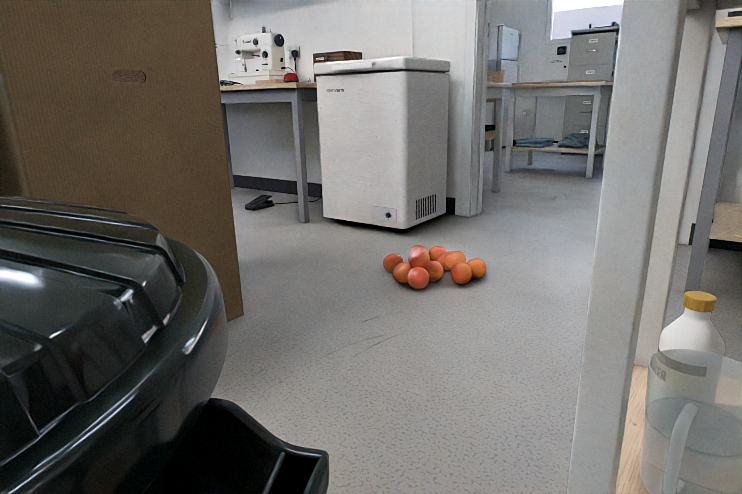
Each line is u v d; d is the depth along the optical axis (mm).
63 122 1068
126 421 167
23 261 215
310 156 3407
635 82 398
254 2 3361
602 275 451
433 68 2380
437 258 1966
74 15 1053
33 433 154
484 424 1021
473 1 2476
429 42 2682
